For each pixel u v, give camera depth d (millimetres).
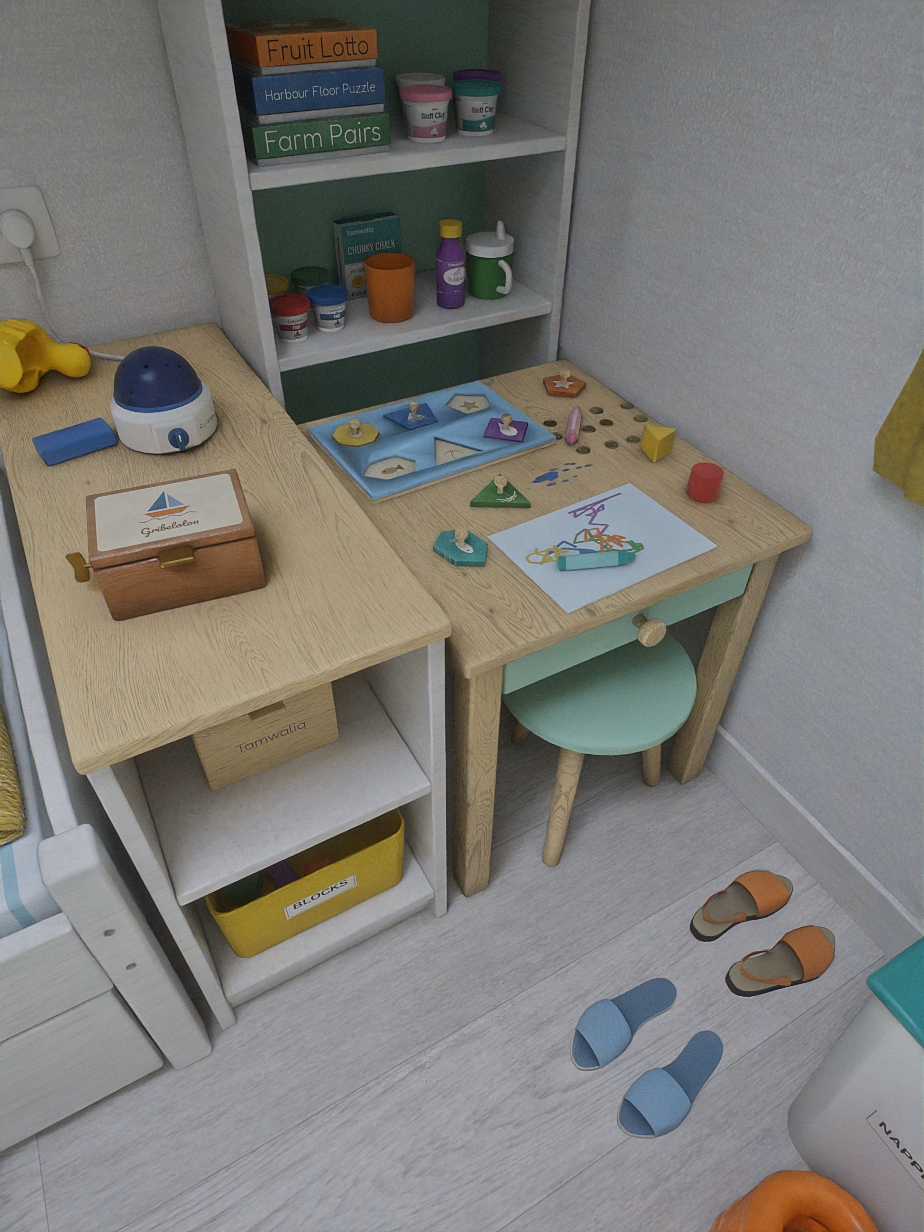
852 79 715
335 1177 848
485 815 964
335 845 1057
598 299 1134
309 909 938
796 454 910
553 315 1195
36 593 710
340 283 1176
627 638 881
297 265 1172
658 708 972
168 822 813
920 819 923
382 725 911
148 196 1041
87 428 888
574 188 1101
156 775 856
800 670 1018
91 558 635
